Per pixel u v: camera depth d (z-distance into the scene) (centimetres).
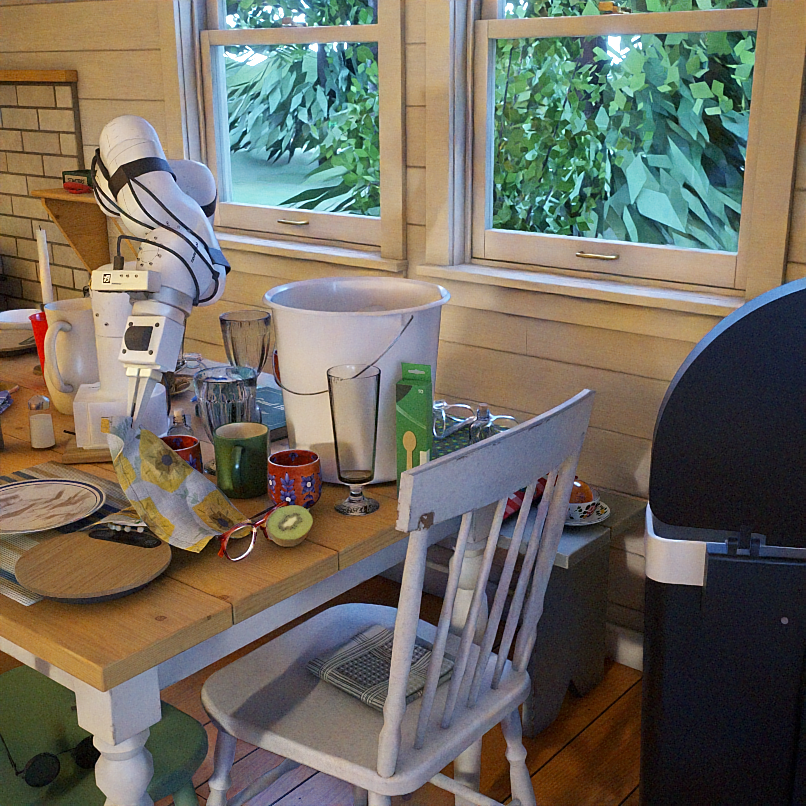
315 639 179.3
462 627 185.1
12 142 364.3
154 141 148.3
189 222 145.0
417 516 126.7
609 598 257.2
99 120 336.7
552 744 227.3
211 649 139.0
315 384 155.3
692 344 228.7
